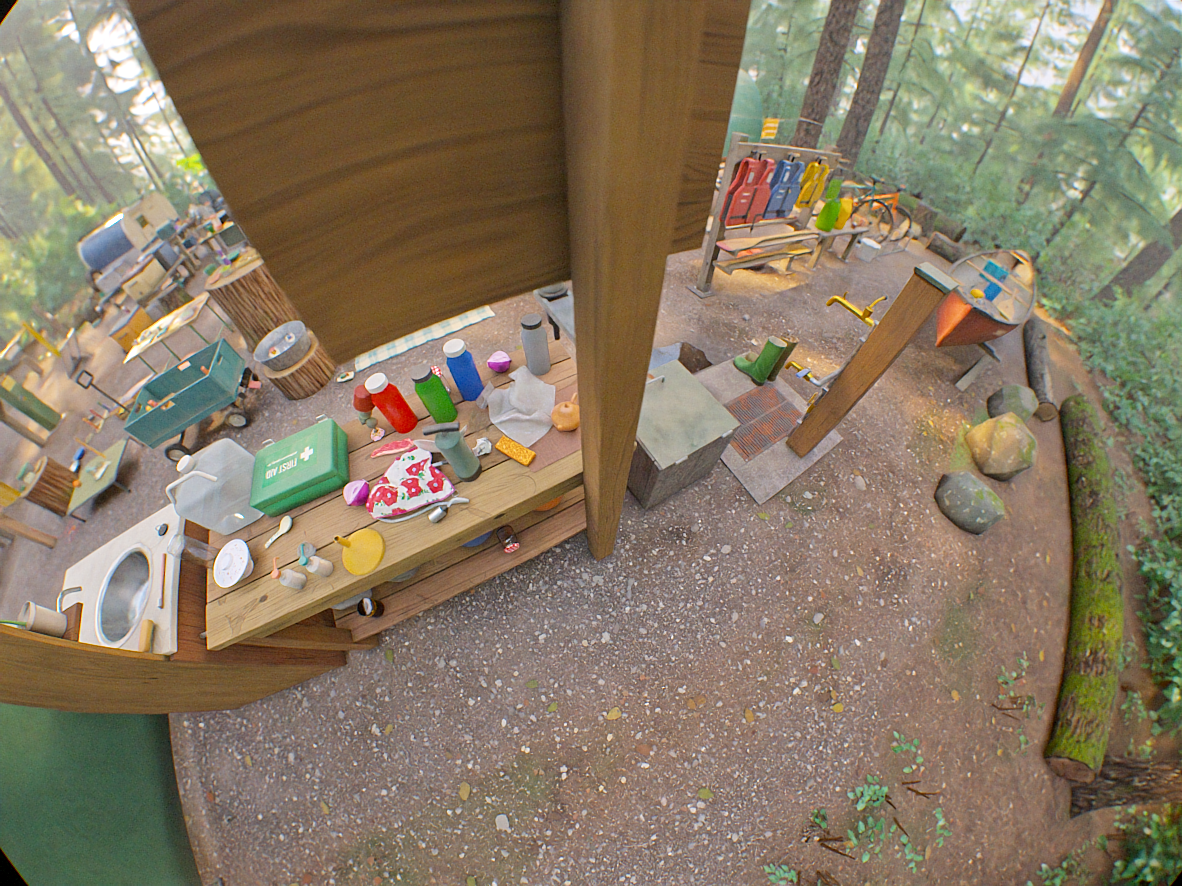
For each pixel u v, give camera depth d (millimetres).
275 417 1978
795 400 2084
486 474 877
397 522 789
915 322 975
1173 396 1955
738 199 1943
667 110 219
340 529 768
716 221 2266
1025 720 865
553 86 229
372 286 289
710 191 406
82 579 496
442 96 197
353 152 195
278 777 836
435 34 158
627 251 322
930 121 10330
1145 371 2704
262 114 137
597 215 291
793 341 1933
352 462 886
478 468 857
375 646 1221
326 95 153
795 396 2105
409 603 1191
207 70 94
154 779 537
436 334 2433
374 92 170
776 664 1235
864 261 3567
